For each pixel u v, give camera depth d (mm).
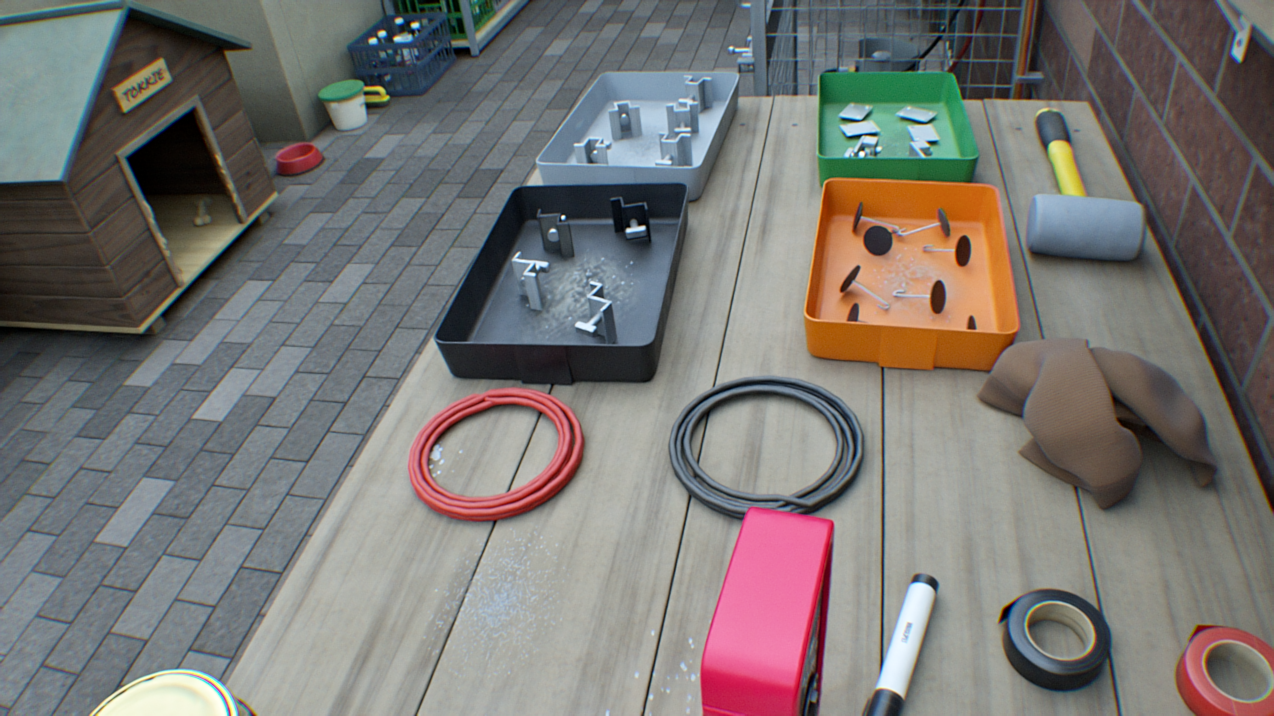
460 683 523
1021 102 1079
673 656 524
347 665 539
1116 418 576
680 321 786
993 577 543
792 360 729
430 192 2958
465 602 570
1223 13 741
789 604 335
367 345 2300
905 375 701
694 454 656
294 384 2202
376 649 547
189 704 368
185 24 2352
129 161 2965
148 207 2350
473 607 566
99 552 1804
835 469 619
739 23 4002
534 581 579
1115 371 576
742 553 356
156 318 2447
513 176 2983
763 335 759
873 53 2408
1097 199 777
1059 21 1383
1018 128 1023
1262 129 668
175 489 1939
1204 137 790
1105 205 768
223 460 2001
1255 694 457
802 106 1122
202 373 2279
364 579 592
